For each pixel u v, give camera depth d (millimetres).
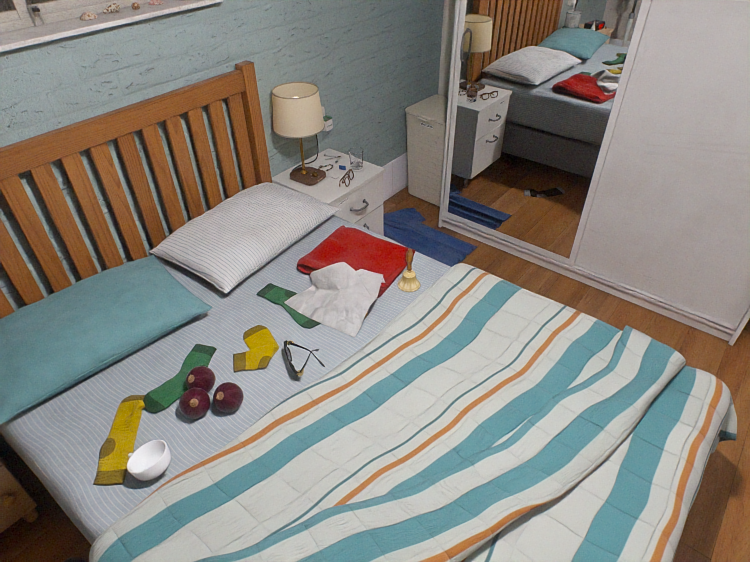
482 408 1411
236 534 1159
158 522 1174
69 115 1697
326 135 2712
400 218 3222
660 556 1126
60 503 1293
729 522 1748
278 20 2193
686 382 1486
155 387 1520
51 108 1646
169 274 1804
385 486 1242
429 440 1337
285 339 1663
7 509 1646
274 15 2167
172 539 1151
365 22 2610
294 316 1736
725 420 1523
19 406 1401
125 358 1610
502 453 1282
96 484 1278
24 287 1739
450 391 1457
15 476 1742
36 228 1695
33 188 1696
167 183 2012
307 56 2398
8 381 1430
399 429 1364
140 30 1766
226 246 1869
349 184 2438
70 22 1632
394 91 3029
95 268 1915
